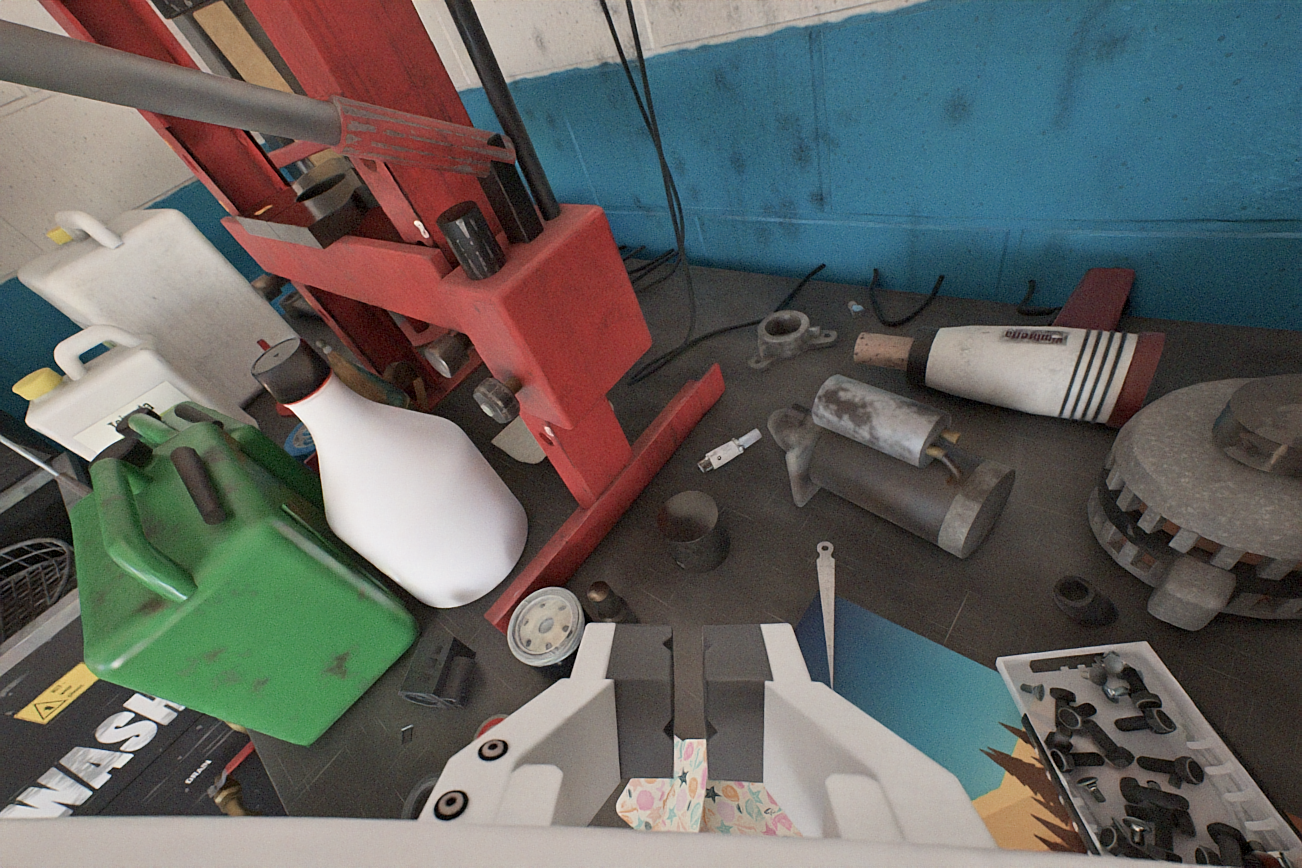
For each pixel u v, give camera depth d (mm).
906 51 576
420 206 371
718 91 732
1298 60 441
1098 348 485
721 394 719
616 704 80
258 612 474
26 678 813
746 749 80
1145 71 489
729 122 754
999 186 612
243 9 1337
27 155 1198
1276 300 546
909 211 691
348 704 576
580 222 370
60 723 858
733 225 877
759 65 676
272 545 465
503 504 623
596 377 424
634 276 996
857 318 731
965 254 686
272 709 517
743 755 80
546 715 71
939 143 617
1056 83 526
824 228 781
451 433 575
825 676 457
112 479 492
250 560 456
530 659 502
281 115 256
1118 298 543
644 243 1039
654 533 612
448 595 609
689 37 704
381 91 334
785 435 570
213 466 545
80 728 878
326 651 532
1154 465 371
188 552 460
